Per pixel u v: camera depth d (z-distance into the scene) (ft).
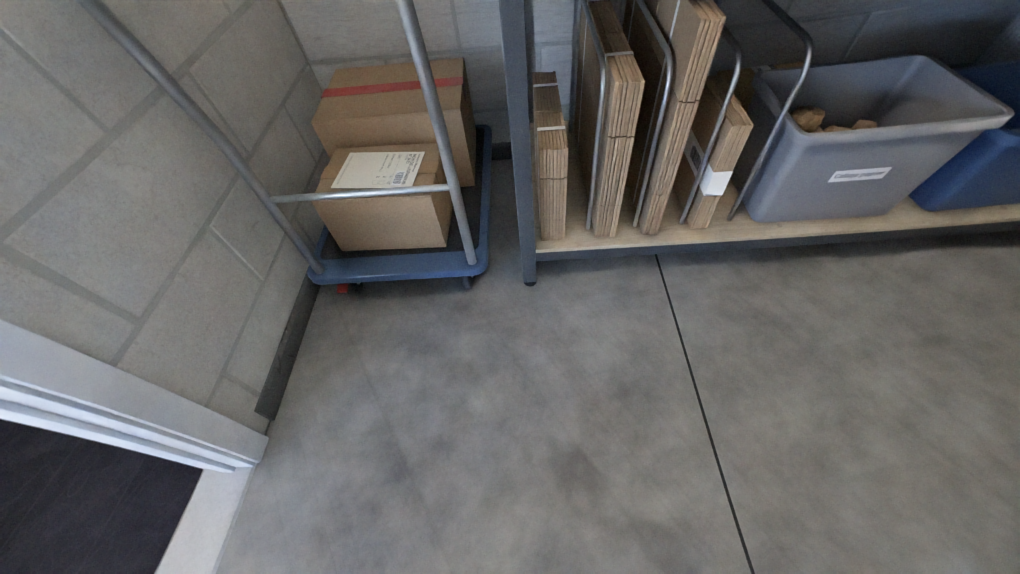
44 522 2.906
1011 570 2.415
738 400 3.077
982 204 3.350
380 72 3.817
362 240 3.451
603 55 2.505
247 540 2.728
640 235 3.461
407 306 3.823
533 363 3.383
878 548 2.488
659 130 2.761
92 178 2.059
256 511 2.831
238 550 2.697
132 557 2.728
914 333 3.316
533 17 3.839
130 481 3.021
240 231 3.014
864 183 3.094
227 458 2.794
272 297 3.343
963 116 2.898
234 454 2.810
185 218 2.552
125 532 2.821
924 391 3.033
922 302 3.483
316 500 2.846
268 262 3.312
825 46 4.149
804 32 2.477
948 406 2.961
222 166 2.885
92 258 2.028
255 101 3.280
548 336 3.529
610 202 3.135
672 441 2.929
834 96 3.390
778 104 2.945
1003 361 3.139
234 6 3.139
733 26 3.963
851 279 3.672
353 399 3.291
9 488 3.065
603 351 3.406
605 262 3.987
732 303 3.604
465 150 3.652
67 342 1.910
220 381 2.748
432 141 3.559
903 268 3.706
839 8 3.887
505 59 2.161
